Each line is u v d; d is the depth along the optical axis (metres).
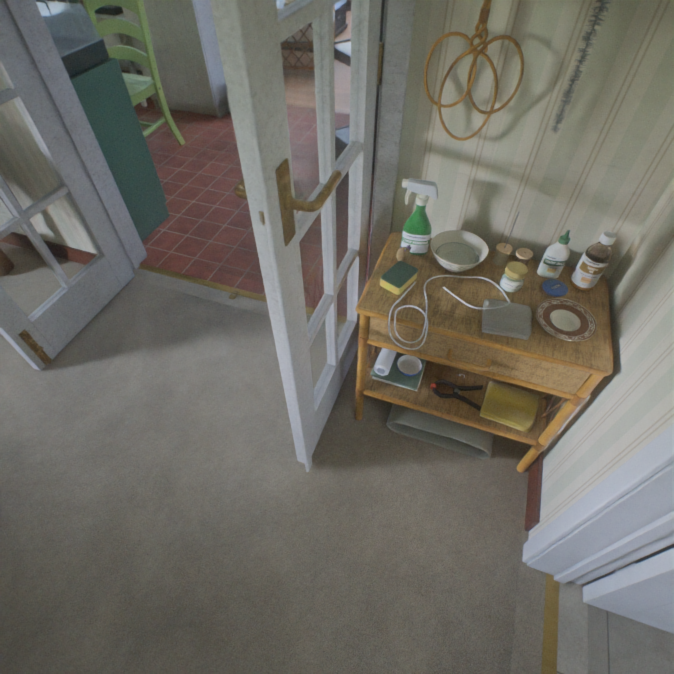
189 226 2.379
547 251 1.134
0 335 1.869
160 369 1.737
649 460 0.745
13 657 1.124
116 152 1.980
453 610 1.183
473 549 1.284
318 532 1.322
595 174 1.039
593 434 1.042
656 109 0.903
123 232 2.000
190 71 3.085
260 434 1.542
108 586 1.231
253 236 2.311
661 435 0.729
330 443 1.516
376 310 1.111
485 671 1.094
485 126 1.048
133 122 2.028
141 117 3.336
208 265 2.158
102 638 1.150
